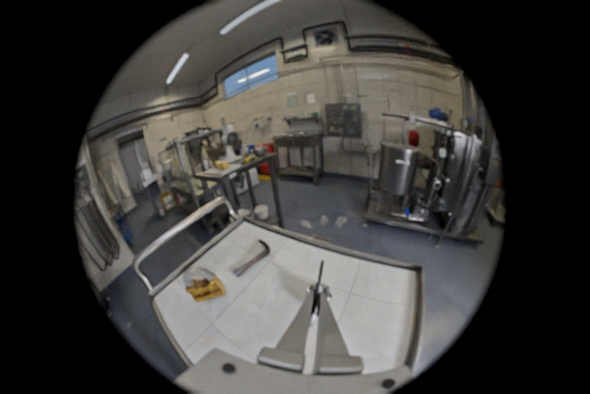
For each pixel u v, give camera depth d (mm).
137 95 1745
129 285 796
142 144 4125
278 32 1600
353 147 2358
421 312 141
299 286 272
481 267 480
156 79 1744
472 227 797
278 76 2305
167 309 194
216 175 864
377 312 187
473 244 758
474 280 450
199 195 1445
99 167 1387
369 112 1893
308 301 122
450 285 592
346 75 1722
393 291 214
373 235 1388
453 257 797
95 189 549
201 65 2215
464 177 659
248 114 3114
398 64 1123
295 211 1963
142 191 4232
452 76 639
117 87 871
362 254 305
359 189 2337
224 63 2555
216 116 3685
